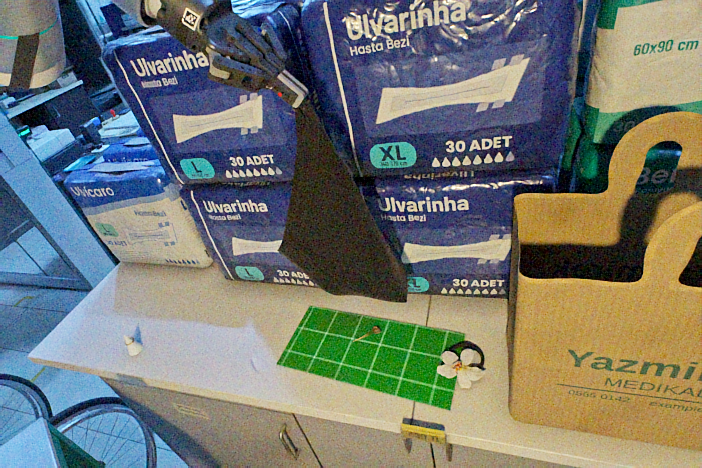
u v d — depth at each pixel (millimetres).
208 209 846
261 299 933
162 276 1093
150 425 1296
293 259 604
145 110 721
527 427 589
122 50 662
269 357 795
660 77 511
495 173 629
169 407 1137
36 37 427
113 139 2649
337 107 607
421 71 539
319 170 515
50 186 2026
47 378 2113
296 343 804
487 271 727
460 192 644
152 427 1304
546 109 531
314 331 818
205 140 717
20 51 432
